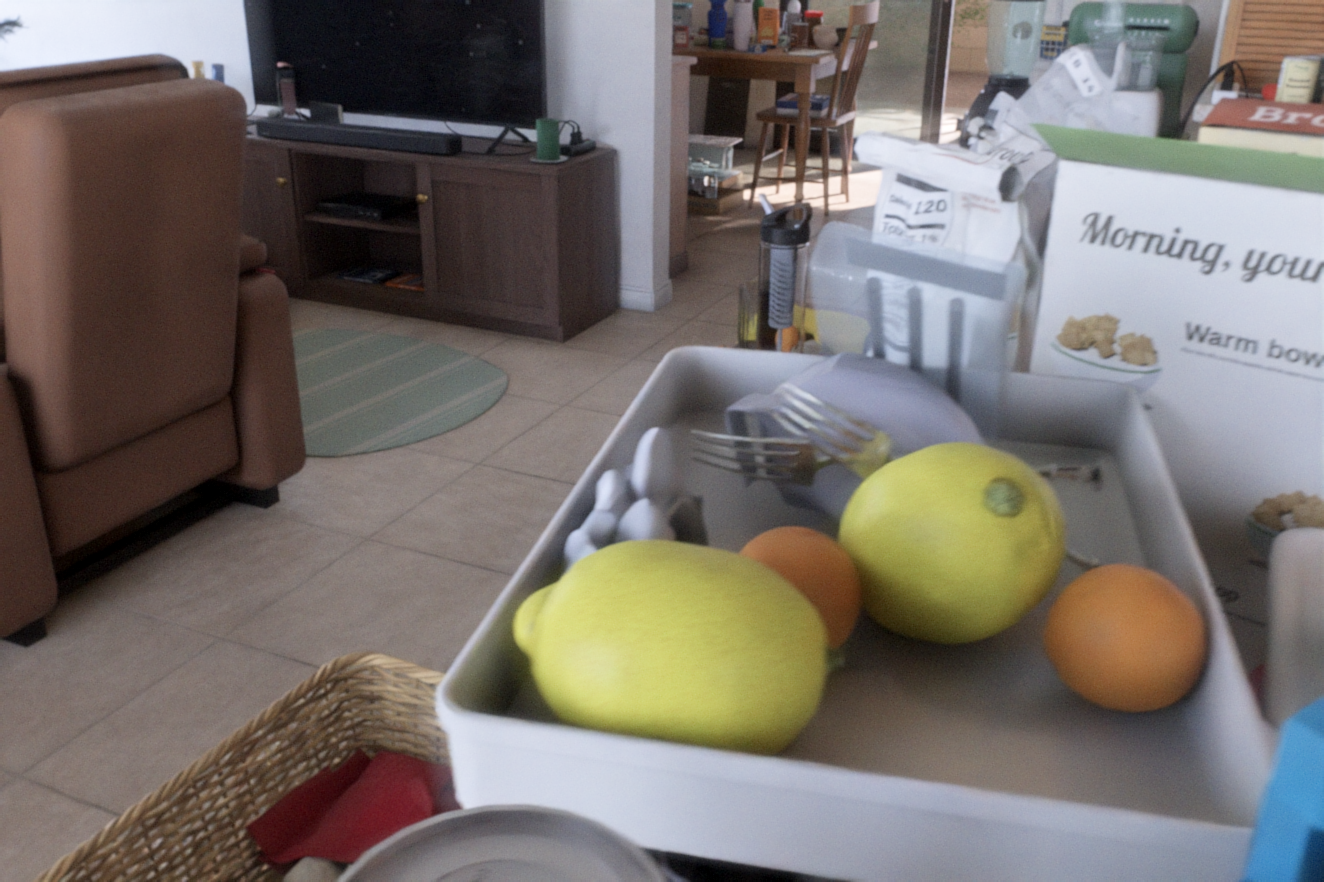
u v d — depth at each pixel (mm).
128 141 2126
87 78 2203
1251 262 564
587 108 4192
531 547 2719
